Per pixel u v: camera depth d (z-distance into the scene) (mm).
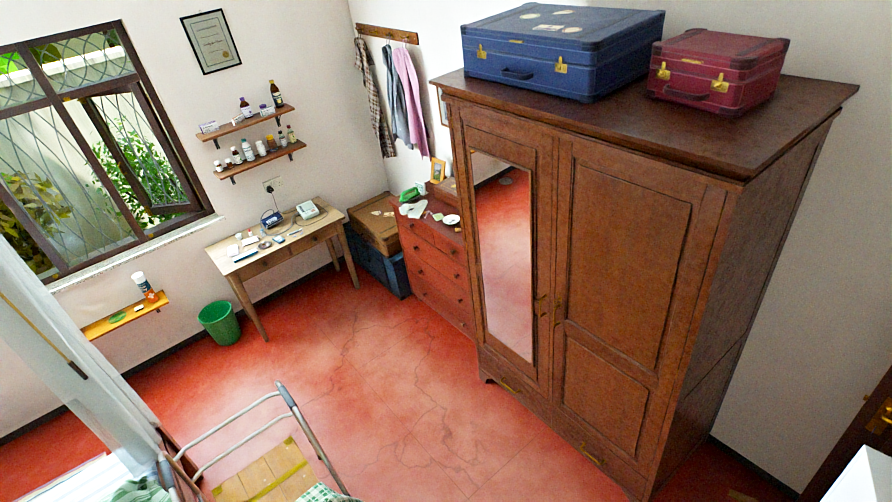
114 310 3294
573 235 1790
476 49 1803
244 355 3585
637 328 1745
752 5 1524
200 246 3486
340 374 3321
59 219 2967
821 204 1635
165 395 3370
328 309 3878
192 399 3311
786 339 1972
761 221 1464
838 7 1364
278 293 4074
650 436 1985
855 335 1749
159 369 3581
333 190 3998
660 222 1447
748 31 1566
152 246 3263
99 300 3207
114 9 2634
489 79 1826
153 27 2776
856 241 1604
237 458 2900
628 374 1921
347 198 4120
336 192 4025
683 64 1377
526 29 1653
